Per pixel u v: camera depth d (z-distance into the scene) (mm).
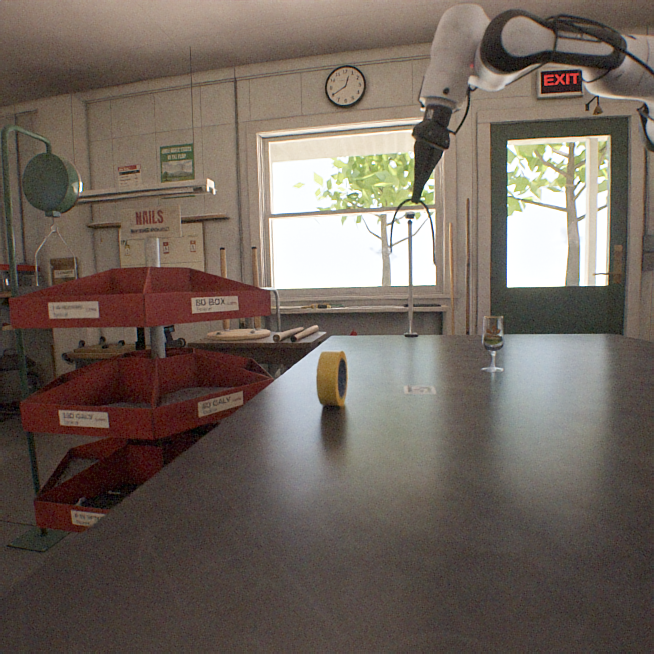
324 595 294
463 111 2733
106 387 1200
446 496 433
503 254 2791
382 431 639
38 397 1060
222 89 3002
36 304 986
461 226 2816
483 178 2741
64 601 287
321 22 2475
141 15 2325
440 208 2860
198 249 3153
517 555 330
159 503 432
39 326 991
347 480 478
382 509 412
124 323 947
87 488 1165
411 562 328
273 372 3168
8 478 1987
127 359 1218
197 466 525
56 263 3221
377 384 952
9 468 2107
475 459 524
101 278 1176
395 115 2796
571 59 654
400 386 926
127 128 3167
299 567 326
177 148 3113
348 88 2815
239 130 3016
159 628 264
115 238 3287
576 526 366
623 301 2685
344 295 3021
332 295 3037
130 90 3114
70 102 3062
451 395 837
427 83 759
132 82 3105
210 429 1497
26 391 1437
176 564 331
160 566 329
